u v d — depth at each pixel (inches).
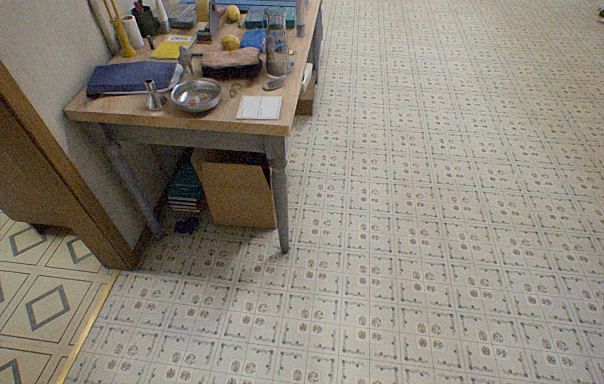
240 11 60.00
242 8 59.29
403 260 61.32
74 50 43.19
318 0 62.73
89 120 42.42
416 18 126.80
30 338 53.26
